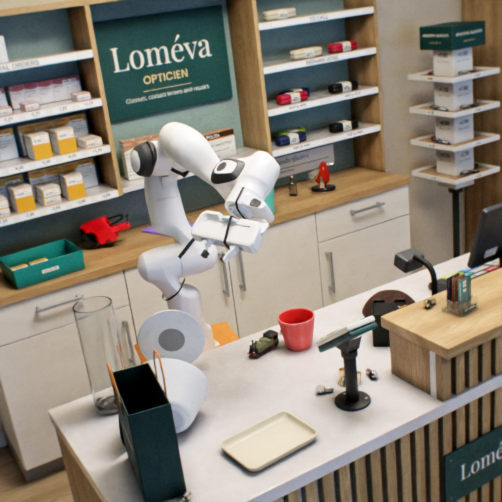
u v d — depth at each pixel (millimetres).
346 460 1622
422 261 2016
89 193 3143
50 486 3113
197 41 3385
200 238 1835
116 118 3281
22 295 2853
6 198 2938
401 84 4130
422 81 4204
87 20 2894
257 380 1956
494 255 2209
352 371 1757
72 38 3118
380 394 1818
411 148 4291
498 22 4003
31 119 3120
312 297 3627
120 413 1590
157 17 3258
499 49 4050
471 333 1718
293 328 2040
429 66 4203
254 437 1703
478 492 1947
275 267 3464
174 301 2285
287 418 1755
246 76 3467
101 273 3001
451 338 1707
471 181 4016
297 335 2052
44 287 2891
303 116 3826
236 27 3420
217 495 1528
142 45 3256
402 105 4173
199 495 1534
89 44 2948
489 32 4077
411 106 4209
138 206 3478
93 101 2991
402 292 2252
